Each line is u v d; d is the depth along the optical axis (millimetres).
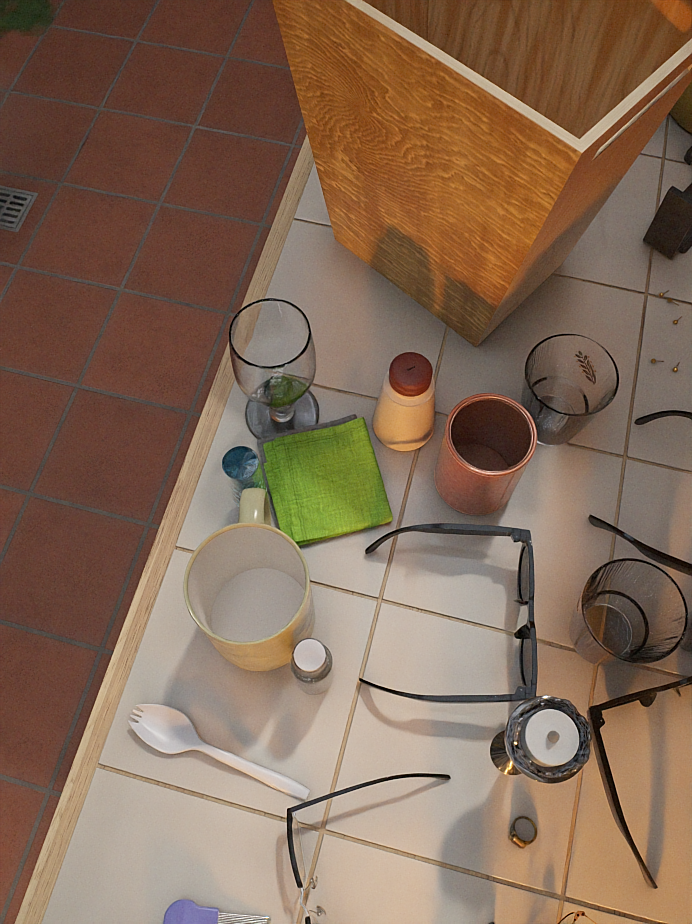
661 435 809
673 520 773
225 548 675
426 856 657
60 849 660
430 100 600
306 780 680
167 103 2017
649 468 794
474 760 687
